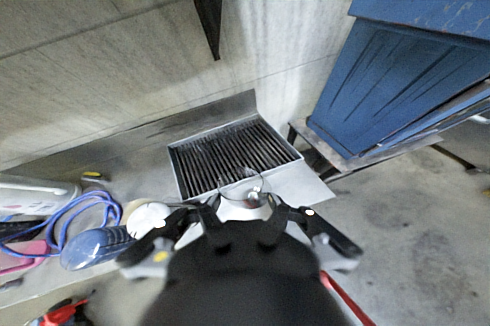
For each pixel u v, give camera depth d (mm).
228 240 64
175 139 512
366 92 285
